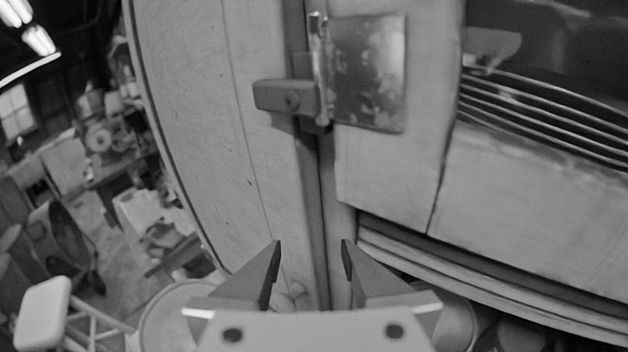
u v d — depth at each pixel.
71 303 0.566
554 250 0.063
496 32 0.236
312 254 0.180
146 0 0.183
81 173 2.503
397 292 0.090
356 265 0.117
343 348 0.051
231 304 0.079
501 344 0.250
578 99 0.070
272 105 0.109
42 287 0.490
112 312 1.120
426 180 0.090
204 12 0.133
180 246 0.696
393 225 0.142
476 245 0.087
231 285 0.096
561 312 0.081
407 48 0.070
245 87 0.133
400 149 0.091
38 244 0.855
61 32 1.884
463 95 0.132
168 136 0.313
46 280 1.115
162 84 0.242
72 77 2.387
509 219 0.073
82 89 2.611
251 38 0.111
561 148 0.112
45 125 2.191
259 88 0.109
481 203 0.078
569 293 0.076
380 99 0.084
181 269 1.249
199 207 0.373
